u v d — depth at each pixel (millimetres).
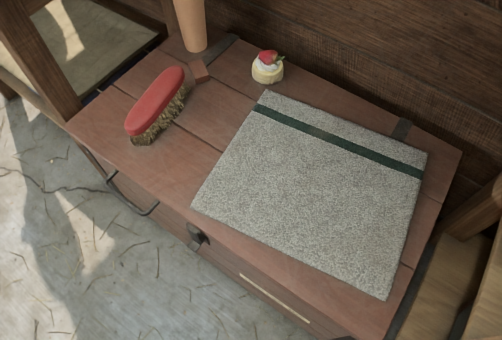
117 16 1140
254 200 645
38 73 690
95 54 1049
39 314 919
